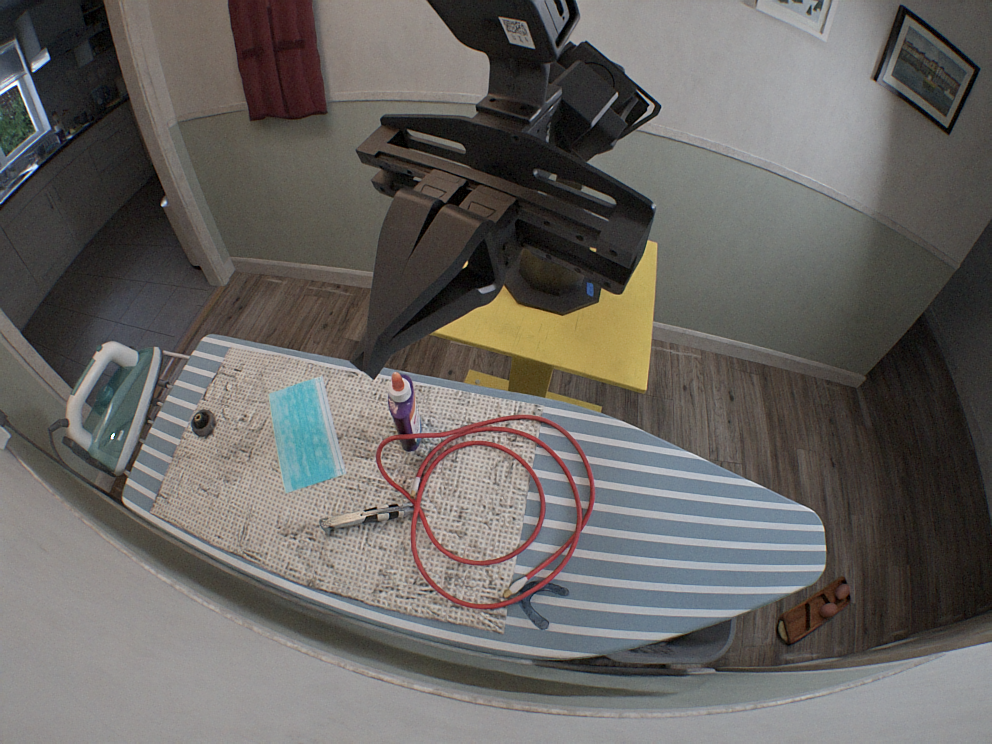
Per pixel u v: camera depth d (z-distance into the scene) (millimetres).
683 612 464
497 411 627
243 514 507
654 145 1162
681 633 449
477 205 168
